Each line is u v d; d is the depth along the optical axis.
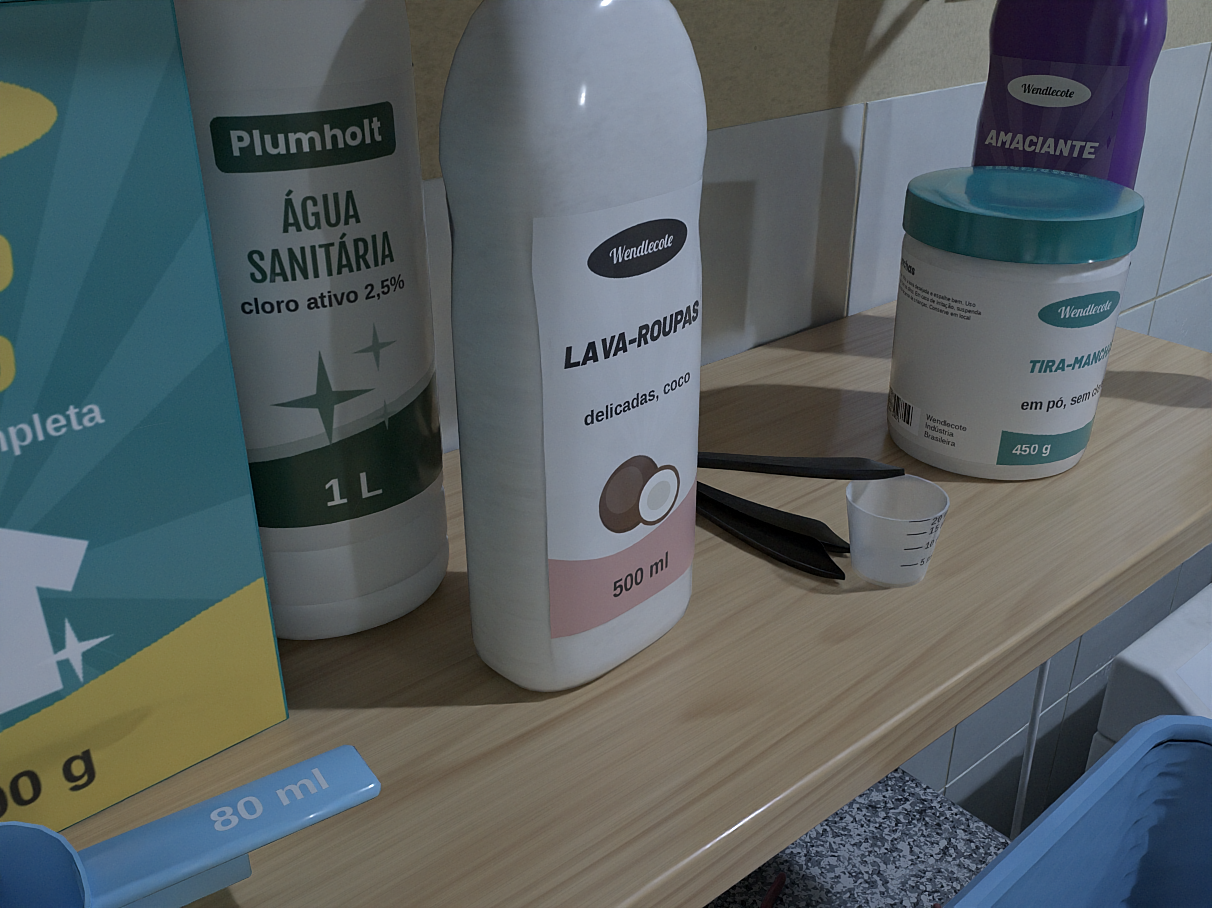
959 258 0.446
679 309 0.325
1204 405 0.546
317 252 0.318
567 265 0.291
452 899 0.282
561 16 0.272
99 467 0.276
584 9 0.274
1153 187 0.860
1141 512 0.454
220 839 0.246
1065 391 0.459
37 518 0.270
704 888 0.302
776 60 0.559
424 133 0.448
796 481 0.478
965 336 0.454
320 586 0.363
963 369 0.460
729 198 0.569
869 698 0.351
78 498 0.275
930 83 0.644
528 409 0.306
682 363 0.334
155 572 0.296
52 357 0.260
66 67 0.242
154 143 0.260
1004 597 0.400
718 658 0.369
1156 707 0.788
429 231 0.463
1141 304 0.920
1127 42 0.509
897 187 0.655
